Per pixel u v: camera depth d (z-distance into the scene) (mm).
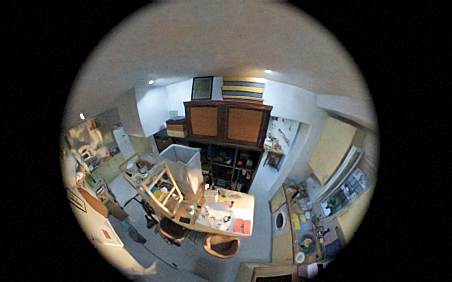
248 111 871
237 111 902
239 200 1242
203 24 146
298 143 1309
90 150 1256
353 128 329
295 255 425
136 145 3258
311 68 275
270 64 453
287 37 141
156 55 298
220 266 806
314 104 799
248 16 98
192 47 307
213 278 576
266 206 1962
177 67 572
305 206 1004
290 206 1136
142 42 148
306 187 1356
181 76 879
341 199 1033
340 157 522
